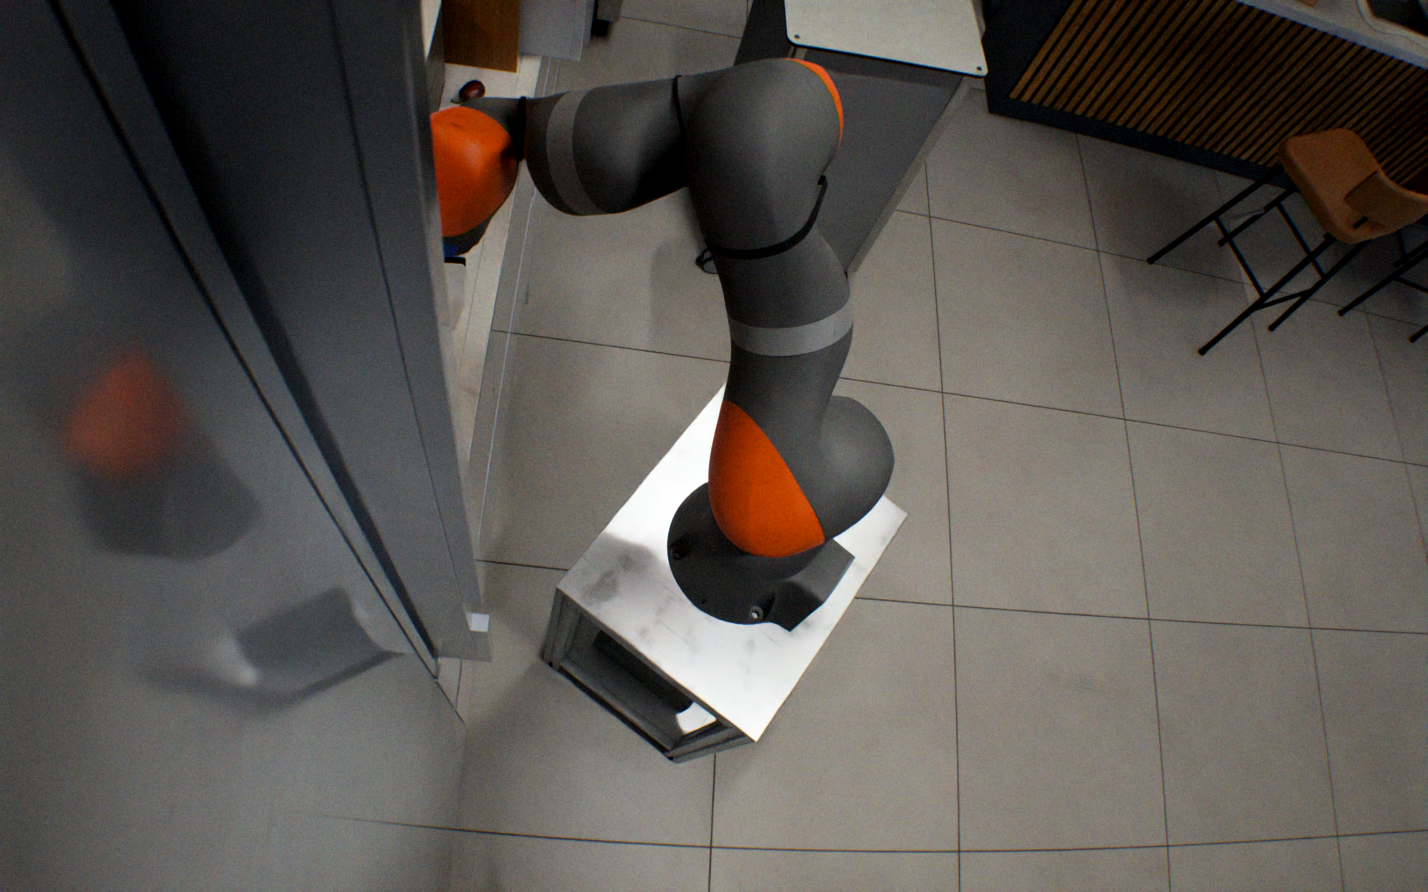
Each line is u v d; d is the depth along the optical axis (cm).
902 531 234.6
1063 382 263.8
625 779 197.7
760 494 102.1
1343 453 278.4
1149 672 233.2
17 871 19.1
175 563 28.4
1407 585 263.5
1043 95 291.6
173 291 26.0
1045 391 261.2
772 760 205.7
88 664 22.6
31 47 16.7
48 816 20.6
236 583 34.9
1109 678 230.3
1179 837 216.8
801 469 101.3
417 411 43.2
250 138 25.4
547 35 150.3
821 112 84.0
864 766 209.2
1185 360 277.7
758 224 83.1
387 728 78.0
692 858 193.8
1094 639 233.8
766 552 107.2
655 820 195.5
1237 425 272.3
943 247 273.9
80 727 22.3
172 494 27.7
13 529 18.5
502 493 217.3
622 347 238.9
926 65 178.7
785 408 98.2
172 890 29.3
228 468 32.8
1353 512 269.7
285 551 41.6
